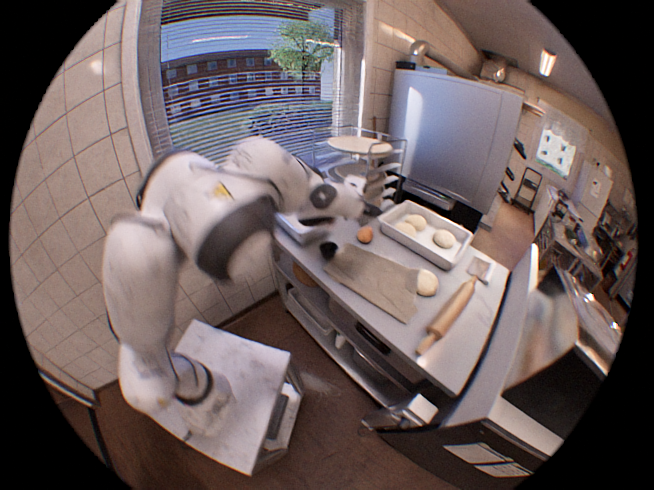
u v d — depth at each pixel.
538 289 0.383
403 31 1.071
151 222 0.176
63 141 0.288
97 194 0.526
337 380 1.188
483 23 1.032
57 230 0.392
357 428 0.933
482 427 0.225
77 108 0.278
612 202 1.095
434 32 1.255
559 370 0.135
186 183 0.195
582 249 1.006
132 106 0.472
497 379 0.306
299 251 0.868
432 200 1.420
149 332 0.196
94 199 0.522
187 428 0.374
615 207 1.033
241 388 0.514
